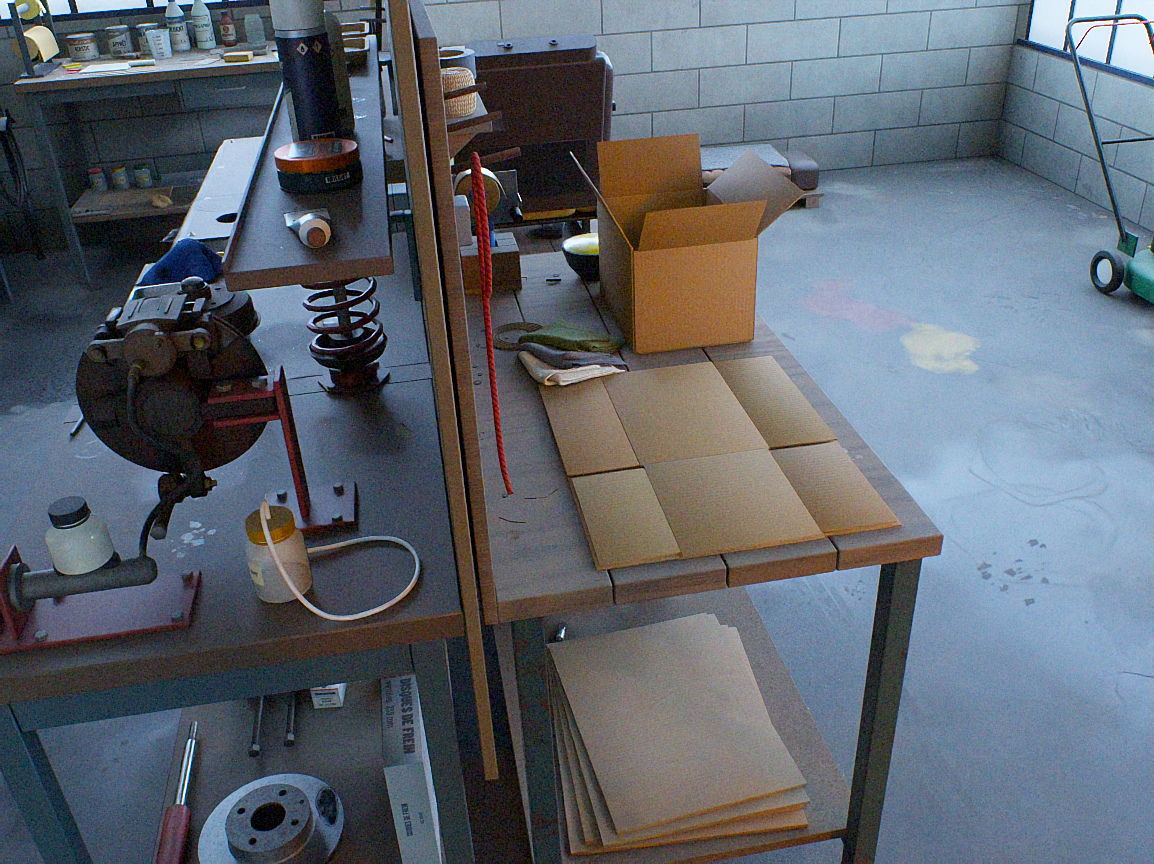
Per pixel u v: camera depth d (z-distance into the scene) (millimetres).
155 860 1693
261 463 1580
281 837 1660
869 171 5631
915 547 1365
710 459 1530
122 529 1442
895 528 1380
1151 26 4240
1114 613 2461
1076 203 5034
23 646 1224
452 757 1387
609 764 1812
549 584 1311
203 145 5030
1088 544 2697
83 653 1220
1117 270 3982
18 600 1222
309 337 1977
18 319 4357
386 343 1771
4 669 1201
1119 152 4794
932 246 4611
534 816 1501
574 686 1982
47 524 1461
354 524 1422
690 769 1794
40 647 1228
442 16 4939
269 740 1914
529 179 3234
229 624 1255
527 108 3047
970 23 5412
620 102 5291
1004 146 5715
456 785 1414
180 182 4960
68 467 1595
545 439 1624
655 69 5241
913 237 4720
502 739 2208
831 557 1347
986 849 1915
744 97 5393
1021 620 2456
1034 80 5365
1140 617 2444
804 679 2321
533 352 1834
